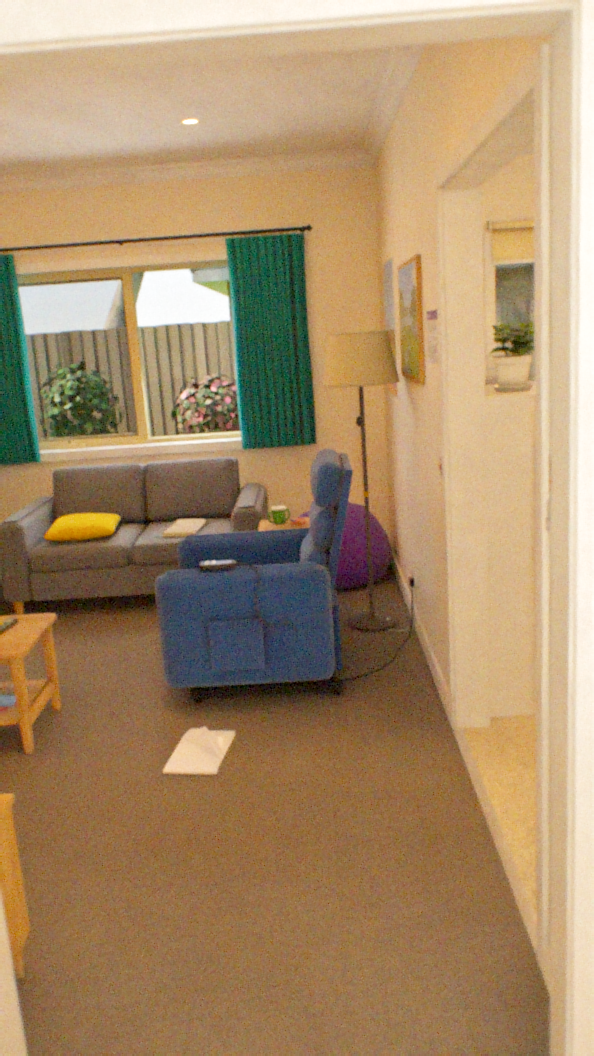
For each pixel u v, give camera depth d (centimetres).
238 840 282.8
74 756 348.2
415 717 362.0
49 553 516.0
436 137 309.3
